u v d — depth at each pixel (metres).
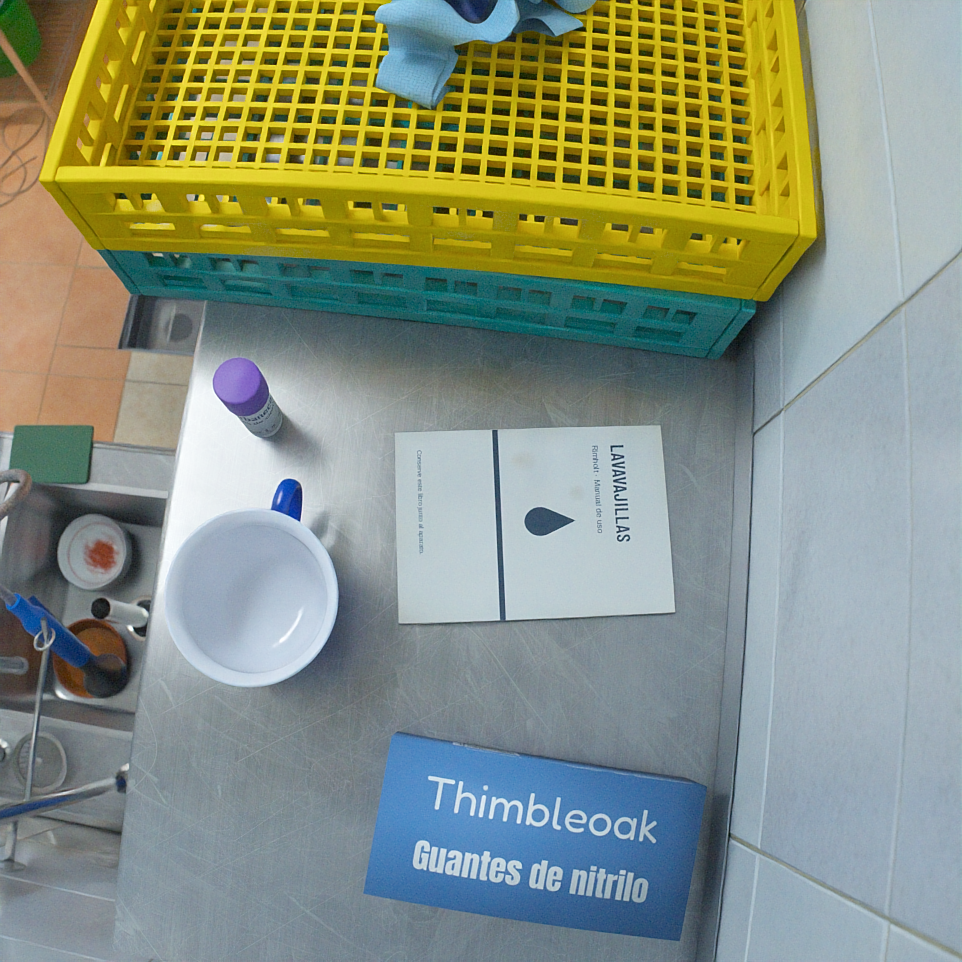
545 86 0.621
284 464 0.677
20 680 1.428
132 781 0.623
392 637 0.650
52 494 1.445
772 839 0.503
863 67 0.464
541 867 0.558
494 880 0.556
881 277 0.437
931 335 0.378
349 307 0.689
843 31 0.495
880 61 0.440
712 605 0.657
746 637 0.613
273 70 0.623
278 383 0.691
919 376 0.388
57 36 2.578
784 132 0.570
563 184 0.602
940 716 0.336
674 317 0.645
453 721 0.637
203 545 0.585
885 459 0.420
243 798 0.622
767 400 0.620
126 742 1.279
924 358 0.384
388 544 0.664
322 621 0.628
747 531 0.630
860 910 0.375
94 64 0.536
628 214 0.509
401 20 0.567
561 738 0.635
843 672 0.441
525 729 0.636
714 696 0.642
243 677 0.560
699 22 0.637
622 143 0.743
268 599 0.647
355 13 0.751
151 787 0.622
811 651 0.489
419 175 0.602
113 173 0.510
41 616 0.963
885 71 0.433
